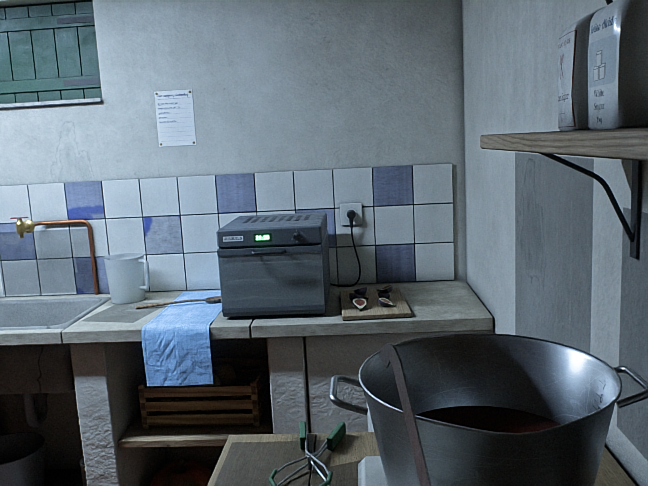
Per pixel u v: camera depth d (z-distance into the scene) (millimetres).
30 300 2488
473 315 1971
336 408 2060
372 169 2410
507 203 1723
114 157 2457
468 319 1951
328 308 2144
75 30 2466
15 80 2505
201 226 2473
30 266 2540
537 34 1370
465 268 2453
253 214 2454
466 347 901
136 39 2377
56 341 2038
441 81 2342
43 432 2670
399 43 2327
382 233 2439
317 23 2331
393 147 2392
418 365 887
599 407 754
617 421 1015
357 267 2466
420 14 2306
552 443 616
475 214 2212
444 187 2397
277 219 2209
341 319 2004
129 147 2447
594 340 1106
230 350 2562
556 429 605
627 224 913
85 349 2069
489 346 895
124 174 2466
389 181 2405
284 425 2075
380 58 2340
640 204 900
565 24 1185
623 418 991
